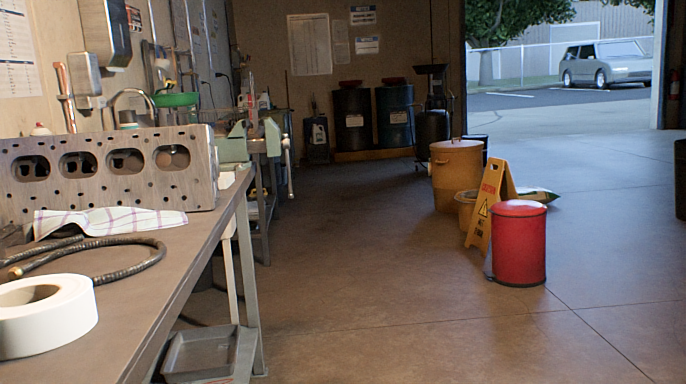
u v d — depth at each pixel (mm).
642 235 3788
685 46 8556
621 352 2322
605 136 8544
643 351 2319
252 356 2060
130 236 1201
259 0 8129
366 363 2375
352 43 8333
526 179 5851
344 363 2389
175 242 1129
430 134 6529
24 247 1176
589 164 6417
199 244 1103
